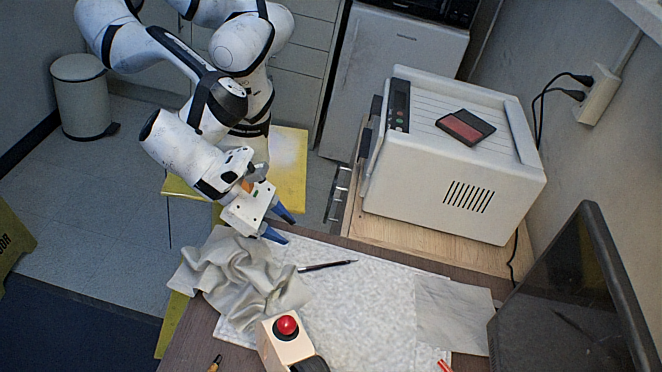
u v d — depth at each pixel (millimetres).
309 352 668
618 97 906
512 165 979
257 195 848
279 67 2160
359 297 885
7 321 1412
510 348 638
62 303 1508
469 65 2281
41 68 1955
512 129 1120
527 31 1548
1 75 1711
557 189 1084
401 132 992
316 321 826
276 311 826
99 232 1771
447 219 1079
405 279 941
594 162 946
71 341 1415
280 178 1130
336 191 2235
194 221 1915
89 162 2058
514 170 967
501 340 673
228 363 737
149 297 1601
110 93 2506
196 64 808
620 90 903
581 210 550
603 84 912
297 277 893
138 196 1959
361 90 2070
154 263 1715
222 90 792
